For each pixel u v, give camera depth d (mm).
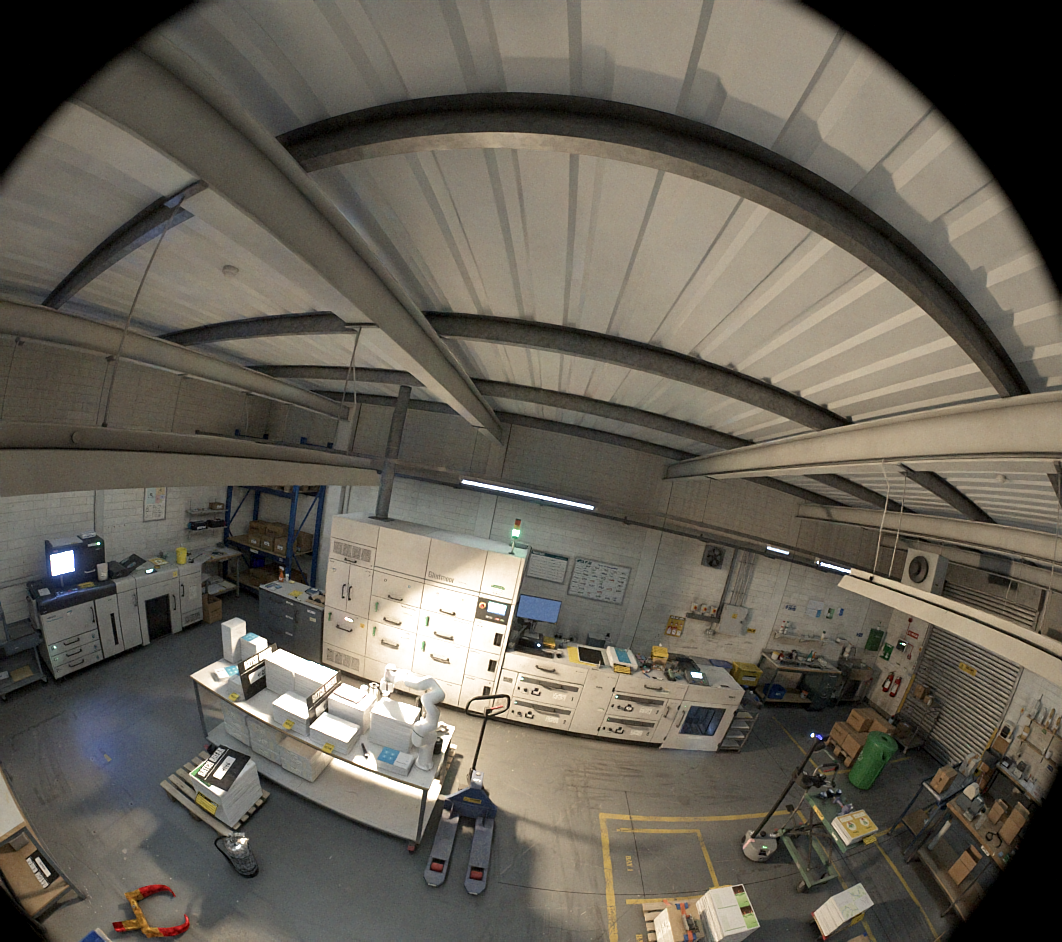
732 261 907
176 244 997
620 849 2364
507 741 3854
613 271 1243
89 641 2354
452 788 2963
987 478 970
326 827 2128
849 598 5145
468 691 4145
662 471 5509
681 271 1091
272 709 2293
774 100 221
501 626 4001
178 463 628
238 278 1511
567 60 320
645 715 3902
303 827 2043
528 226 1063
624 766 3590
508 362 2892
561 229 1044
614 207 852
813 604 5294
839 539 5093
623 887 1933
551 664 3987
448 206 1022
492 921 1598
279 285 1715
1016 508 831
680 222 821
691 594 5642
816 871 1556
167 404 3919
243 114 327
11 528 1603
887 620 4987
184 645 3742
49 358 1685
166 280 1369
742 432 2979
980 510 1423
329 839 2021
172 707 2638
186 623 4059
